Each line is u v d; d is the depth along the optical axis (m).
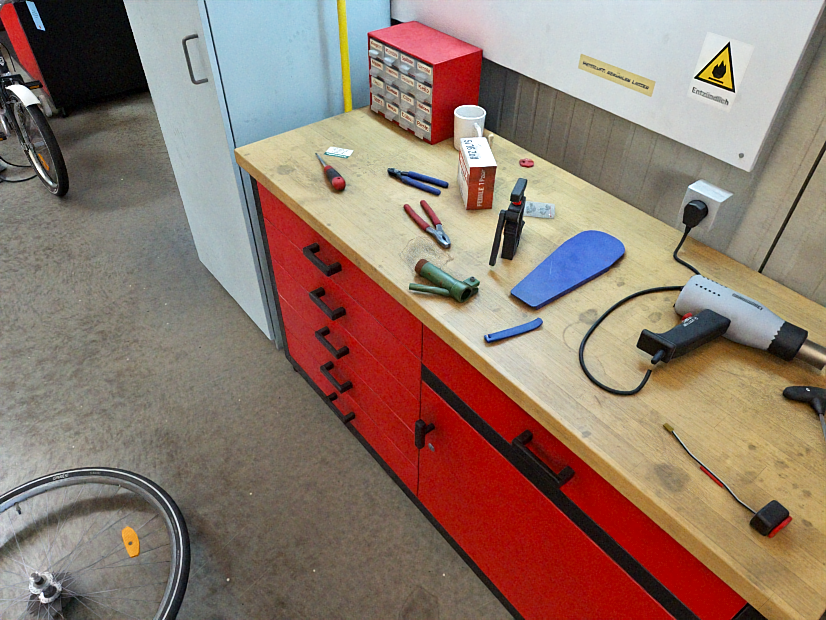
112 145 3.337
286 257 1.662
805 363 1.038
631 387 0.996
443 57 1.478
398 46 1.529
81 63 3.479
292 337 1.941
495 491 1.268
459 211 1.367
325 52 1.677
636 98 1.249
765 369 1.027
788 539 0.807
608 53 1.255
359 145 1.588
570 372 1.019
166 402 2.043
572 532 1.093
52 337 2.261
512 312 1.125
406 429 1.511
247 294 2.147
